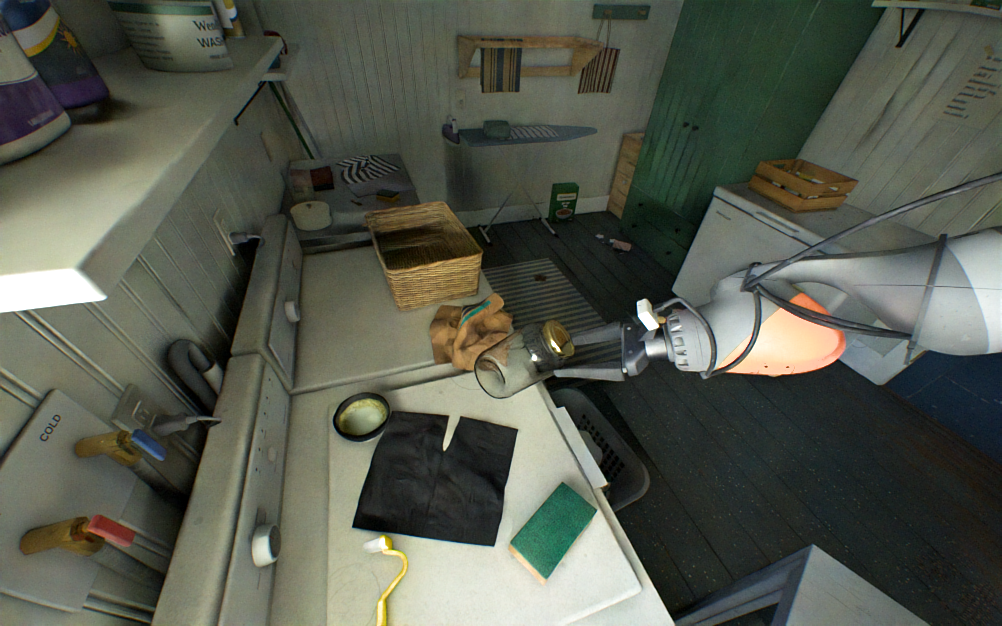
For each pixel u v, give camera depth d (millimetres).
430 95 2681
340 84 2477
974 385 1848
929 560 1504
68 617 419
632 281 2902
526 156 3217
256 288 949
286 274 1076
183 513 626
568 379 2129
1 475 375
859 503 1659
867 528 1583
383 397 832
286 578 627
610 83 2936
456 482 732
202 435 721
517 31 2589
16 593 366
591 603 593
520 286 2791
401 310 1150
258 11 2149
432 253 1417
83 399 488
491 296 1057
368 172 1990
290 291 1081
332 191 1834
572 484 738
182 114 425
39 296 199
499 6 2467
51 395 441
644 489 1399
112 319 562
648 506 1613
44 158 307
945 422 1962
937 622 1355
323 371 966
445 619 573
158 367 638
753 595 769
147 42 577
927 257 404
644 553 1475
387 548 623
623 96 3129
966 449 1884
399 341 1058
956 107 1719
